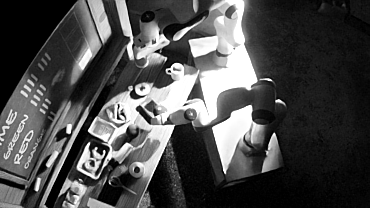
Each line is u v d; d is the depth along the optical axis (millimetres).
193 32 2462
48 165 1306
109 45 1652
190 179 2397
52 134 1341
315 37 3136
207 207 2296
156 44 1408
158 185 2363
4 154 984
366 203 2299
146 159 1642
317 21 3256
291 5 3339
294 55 2999
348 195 2342
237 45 1739
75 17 1190
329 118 2689
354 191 2358
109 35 1628
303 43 3081
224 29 1749
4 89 649
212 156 2271
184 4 2525
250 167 1758
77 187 1462
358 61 3030
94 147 1651
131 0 2532
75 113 1458
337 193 2353
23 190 1211
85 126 2558
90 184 1557
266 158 1785
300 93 2797
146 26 1229
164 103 1798
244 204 2314
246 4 3292
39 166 1320
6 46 734
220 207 2299
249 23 3159
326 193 2352
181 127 2597
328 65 2971
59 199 1501
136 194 1550
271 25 3167
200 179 2400
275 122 1289
